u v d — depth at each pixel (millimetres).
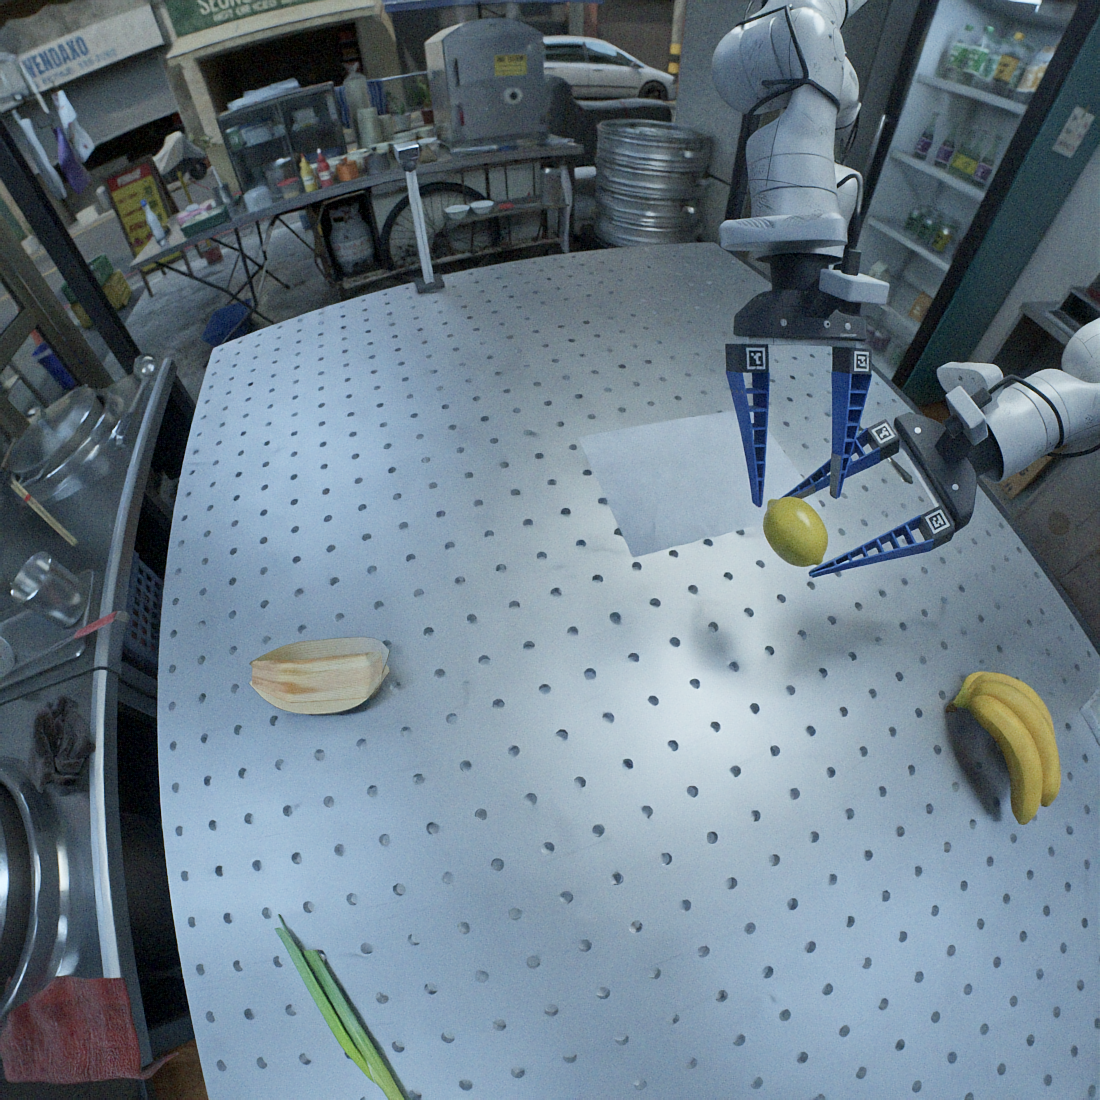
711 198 2158
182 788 427
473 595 554
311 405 752
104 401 884
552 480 644
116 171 2346
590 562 572
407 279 2373
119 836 462
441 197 2101
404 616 541
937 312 1394
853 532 585
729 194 1976
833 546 574
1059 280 1183
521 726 473
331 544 597
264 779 439
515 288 933
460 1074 287
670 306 887
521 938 362
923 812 389
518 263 1005
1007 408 280
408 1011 320
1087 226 988
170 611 549
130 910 505
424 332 851
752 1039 292
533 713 480
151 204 2653
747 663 498
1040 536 1321
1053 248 1148
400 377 776
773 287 319
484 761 455
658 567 566
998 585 529
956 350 1646
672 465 650
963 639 491
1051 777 324
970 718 436
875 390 756
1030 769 326
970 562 553
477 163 1925
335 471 665
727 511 607
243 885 377
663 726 468
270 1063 279
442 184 1985
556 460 659
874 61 1269
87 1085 497
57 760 442
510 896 384
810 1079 261
